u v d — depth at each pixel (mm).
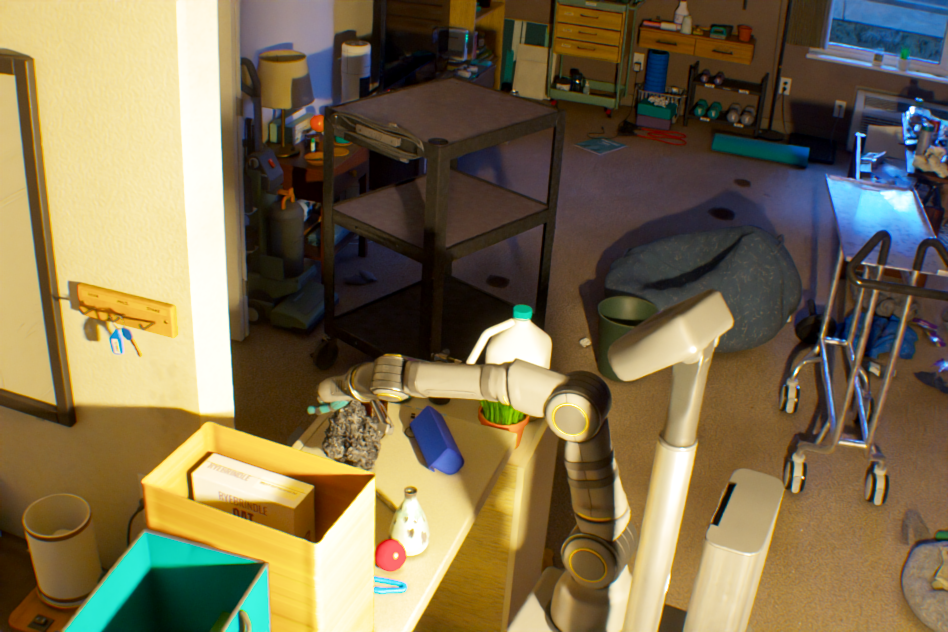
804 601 3264
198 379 1801
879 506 3705
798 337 4689
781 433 4088
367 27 5721
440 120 3793
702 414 4178
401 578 1948
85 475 2004
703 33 7125
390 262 5193
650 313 4383
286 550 1551
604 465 1672
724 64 7279
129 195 1676
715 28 7022
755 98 7308
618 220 5799
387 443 2315
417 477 2217
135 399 1867
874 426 3511
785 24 6891
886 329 4711
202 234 1717
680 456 1416
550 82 7350
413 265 5178
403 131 3602
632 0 7106
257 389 4158
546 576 1934
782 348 4673
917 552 3325
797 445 4021
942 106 6822
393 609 1876
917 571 3262
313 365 4336
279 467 1748
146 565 1582
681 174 6480
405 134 3601
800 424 4149
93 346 1847
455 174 4404
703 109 7240
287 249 4650
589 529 1712
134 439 1912
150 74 1566
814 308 4714
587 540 1717
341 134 3908
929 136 5048
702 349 1319
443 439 2224
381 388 1752
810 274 5356
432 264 3716
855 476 3860
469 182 4335
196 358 1780
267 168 4371
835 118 7178
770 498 1644
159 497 1612
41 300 1812
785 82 7166
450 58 6436
